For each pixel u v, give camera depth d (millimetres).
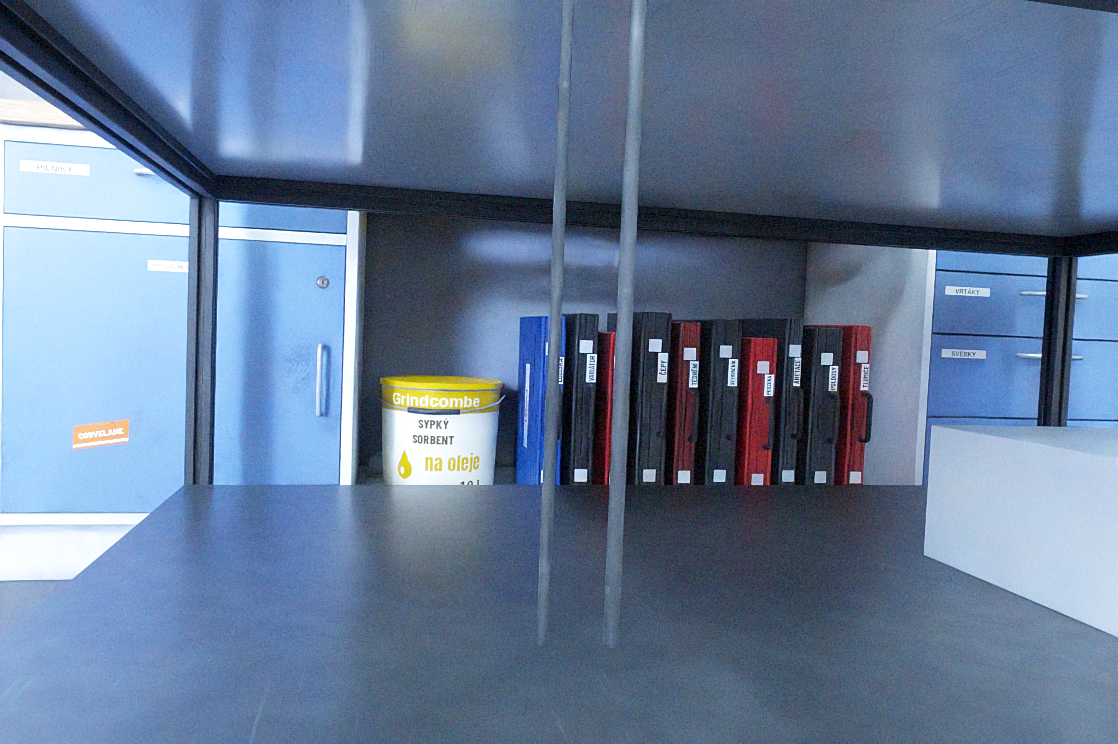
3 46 688
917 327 2053
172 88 962
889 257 2178
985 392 2073
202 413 1553
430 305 2391
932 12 652
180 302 1699
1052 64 760
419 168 1395
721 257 2555
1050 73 785
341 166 1405
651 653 825
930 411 2046
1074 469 988
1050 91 840
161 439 1706
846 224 1803
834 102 910
